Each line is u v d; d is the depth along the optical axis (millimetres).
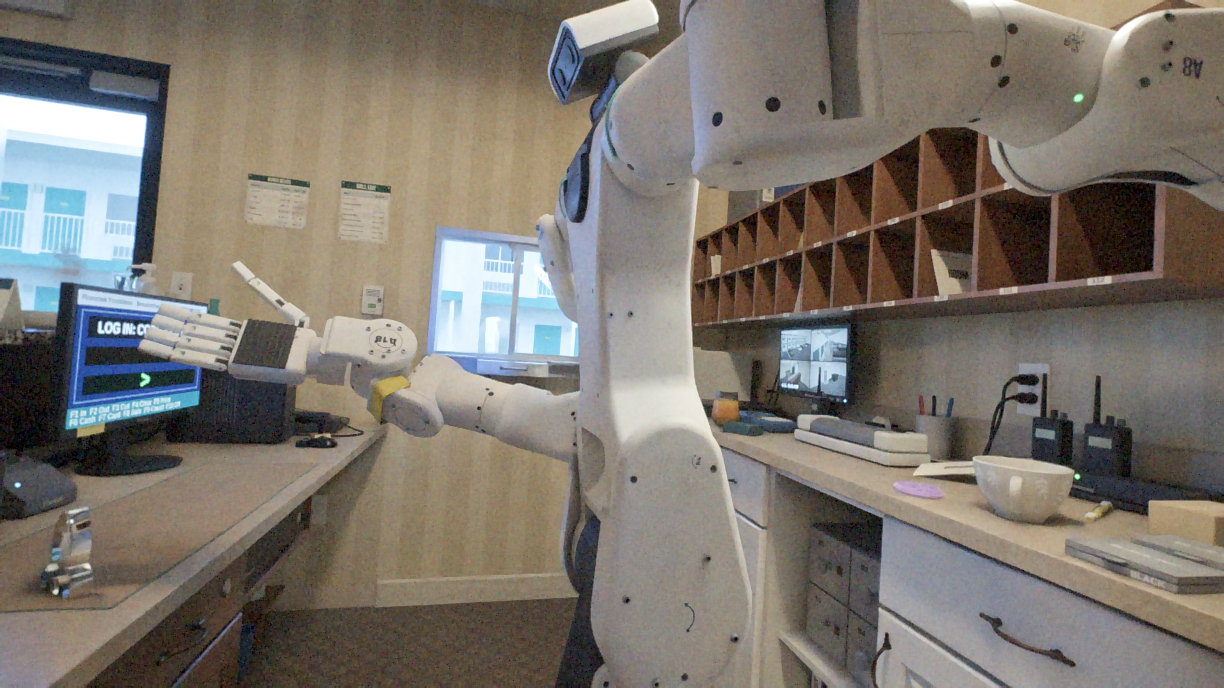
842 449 1254
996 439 1213
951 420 1277
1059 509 844
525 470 2402
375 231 2256
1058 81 373
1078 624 612
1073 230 907
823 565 1177
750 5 361
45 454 1288
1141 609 531
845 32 384
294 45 2192
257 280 761
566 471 2449
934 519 777
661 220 537
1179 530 698
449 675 1801
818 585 1233
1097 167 410
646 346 554
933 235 1197
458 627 2111
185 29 2096
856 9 368
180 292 2075
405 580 2262
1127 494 859
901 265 1353
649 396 545
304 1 2203
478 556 2346
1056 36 369
